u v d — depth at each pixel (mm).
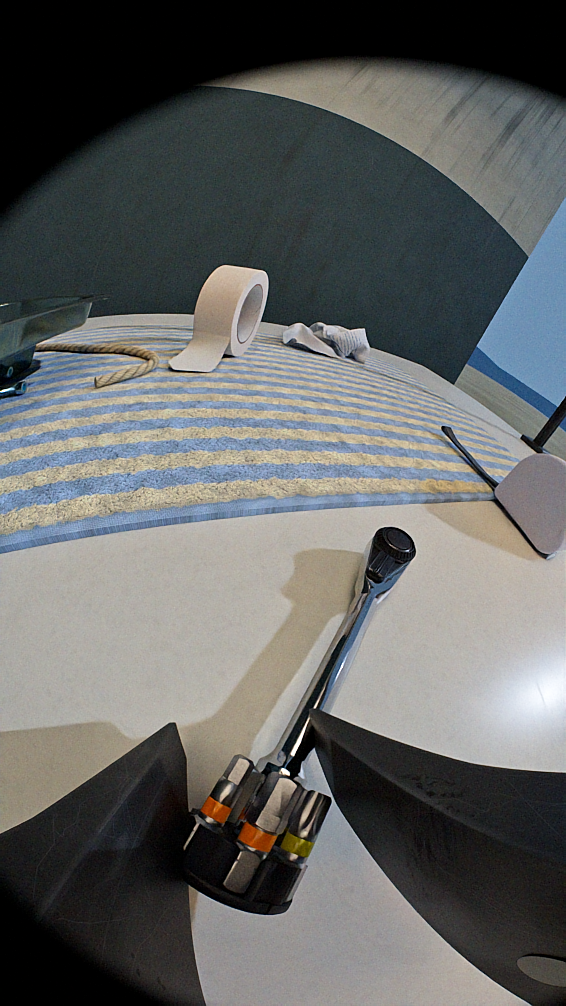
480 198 400
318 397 213
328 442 164
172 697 58
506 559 163
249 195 275
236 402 160
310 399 204
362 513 136
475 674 99
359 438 184
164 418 123
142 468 96
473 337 927
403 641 97
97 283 267
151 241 265
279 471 128
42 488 67
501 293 772
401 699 82
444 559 138
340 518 128
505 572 153
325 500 126
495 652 110
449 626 110
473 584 134
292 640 83
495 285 733
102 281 271
